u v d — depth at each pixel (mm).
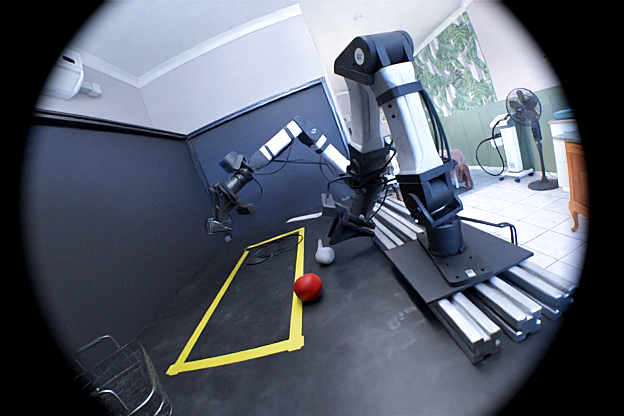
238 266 886
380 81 330
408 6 2286
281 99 1307
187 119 2032
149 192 885
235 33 1858
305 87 1263
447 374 223
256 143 1363
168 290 796
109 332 503
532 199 2001
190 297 745
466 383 202
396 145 375
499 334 209
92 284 512
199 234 1160
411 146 341
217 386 328
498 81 2520
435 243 365
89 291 496
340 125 1310
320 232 921
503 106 2618
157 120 2028
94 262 542
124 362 462
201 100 2000
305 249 802
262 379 320
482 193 2700
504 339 226
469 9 2368
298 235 993
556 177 2154
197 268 1033
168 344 495
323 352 336
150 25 1345
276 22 1858
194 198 1238
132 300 623
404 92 320
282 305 511
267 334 427
